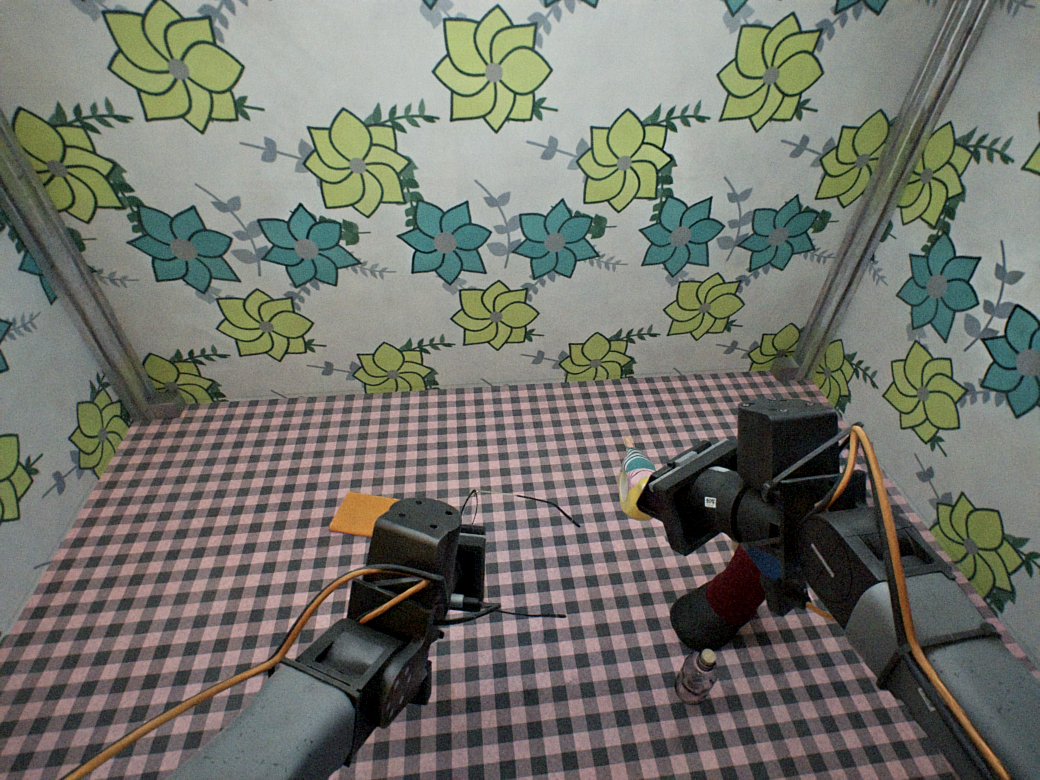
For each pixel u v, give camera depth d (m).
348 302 0.946
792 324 1.108
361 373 1.050
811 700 0.688
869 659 0.323
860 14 0.755
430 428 1.018
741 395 1.119
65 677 0.677
